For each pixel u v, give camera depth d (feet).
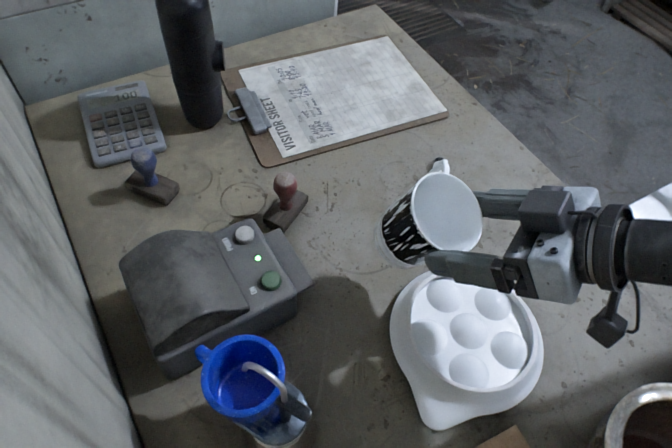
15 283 1.081
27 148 2.142
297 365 1.897
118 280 2.049
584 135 6.344
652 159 6.179
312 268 2.143
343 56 2.961
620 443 1.529
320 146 2.532
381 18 3.239
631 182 5.933
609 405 1.889
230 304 1.717
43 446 0.830
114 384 1.726
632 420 1.784
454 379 1.813
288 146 2.518
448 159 2.562
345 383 1.870
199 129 2.566
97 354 1.659
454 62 7.023
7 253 1.122
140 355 1.879
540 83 6.884
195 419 1.762
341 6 7.599
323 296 2.070
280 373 1.496
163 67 2.822
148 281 1.707
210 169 2.419
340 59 2.943
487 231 2.317
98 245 2.137
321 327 1.991
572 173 5.952
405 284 2.128
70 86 2.778
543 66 7.108
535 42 7.429
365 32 3.140
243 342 1.558
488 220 2.354
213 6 2.885
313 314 2.021
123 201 2.277
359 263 2.173
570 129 6.391
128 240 2.161
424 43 7.203
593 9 8.057
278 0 3.081
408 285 2.060
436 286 2.005
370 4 7.682
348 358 1.926
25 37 2.478
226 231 1.979
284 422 1.574
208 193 2.335
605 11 7.989
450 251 1.557
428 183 1.721
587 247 1.317
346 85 2.814
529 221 1.401
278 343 1.942
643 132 6.451
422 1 7.826
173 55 2.195
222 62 2.282
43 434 0.854
